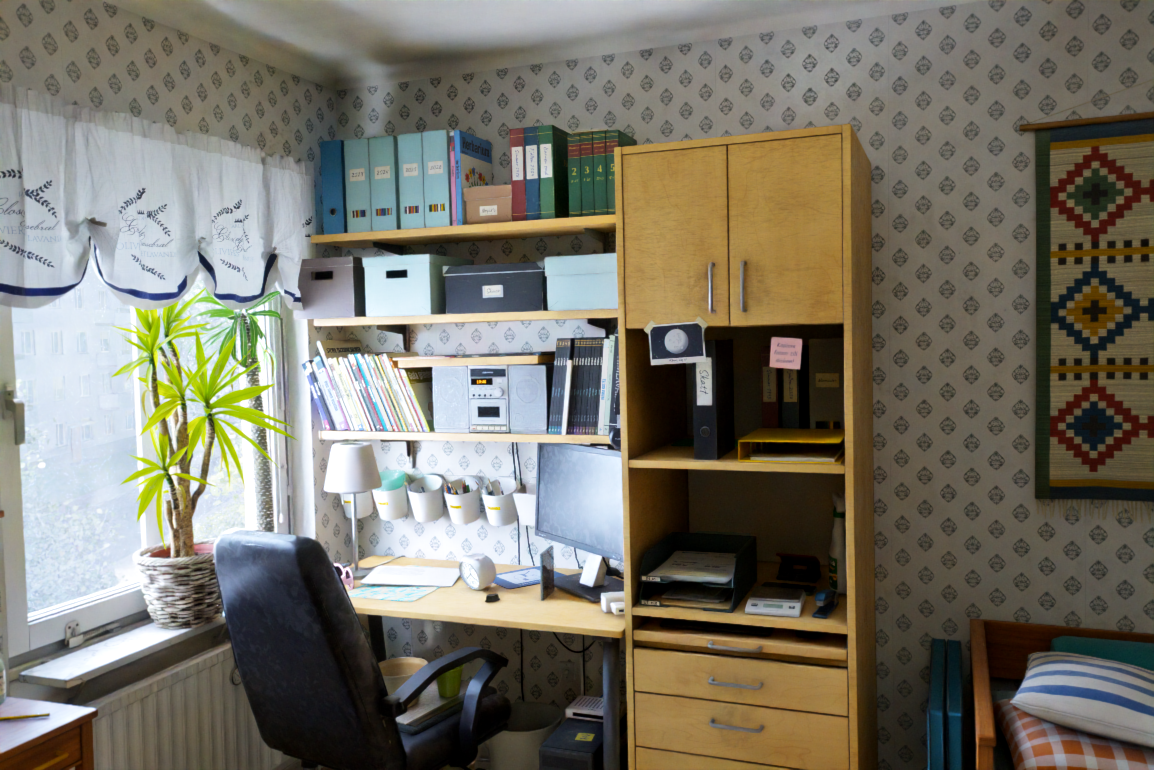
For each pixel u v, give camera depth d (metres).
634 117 3.167
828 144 2.347
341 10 2.858
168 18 2.817
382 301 3.194
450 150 3.115
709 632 2.587
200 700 2.811
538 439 3.051
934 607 2.918
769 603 2.531
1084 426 2.733
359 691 2.394
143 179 2.664
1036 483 2.781
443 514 3.510
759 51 3.011
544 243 3.307
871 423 2.889
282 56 3.266
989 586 2.860
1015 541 2.828
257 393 2.902
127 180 2.597
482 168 3.252
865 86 2.905
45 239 2.374
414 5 2.827
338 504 3.574
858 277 2.511
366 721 2.422
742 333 3.069
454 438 3.159
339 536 3.580
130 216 2.597
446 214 3.129
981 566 2.865
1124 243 2.673
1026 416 2.798
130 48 2.694
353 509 3.248
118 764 2.542
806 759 2.451
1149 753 2.130
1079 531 2.767
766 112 3.013
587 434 2.996
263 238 3.159
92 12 2.579
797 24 2.964
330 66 3.437
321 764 2.695
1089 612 2.770
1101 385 2.714
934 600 2.917
